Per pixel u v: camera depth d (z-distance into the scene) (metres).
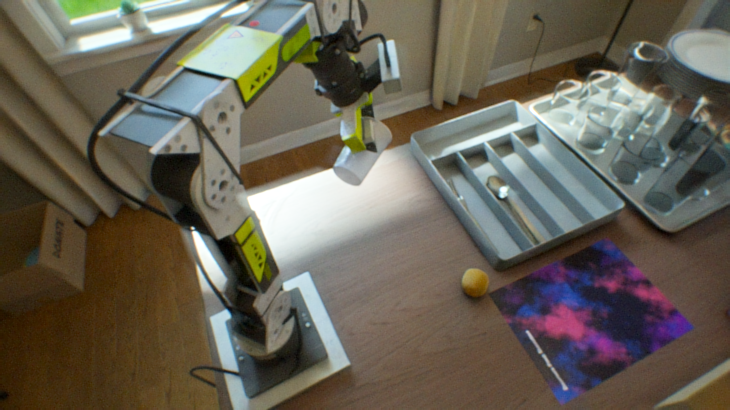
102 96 1.455
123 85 1.457
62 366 1.369
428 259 0.748
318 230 0.800
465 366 0.623
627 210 0.800
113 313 1.490
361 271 0.737
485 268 0.731
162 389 1.310
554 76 2.329
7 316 1.497
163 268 1.607
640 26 2.189
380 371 0.623
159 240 1.696
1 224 1.527
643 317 0.659
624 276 0.708
